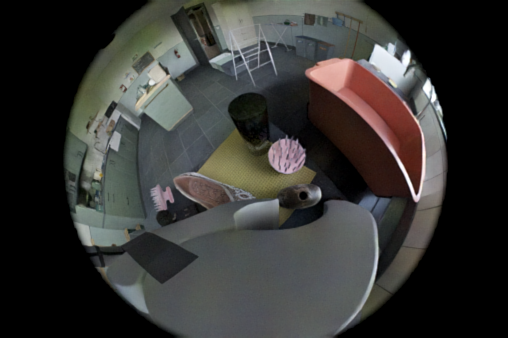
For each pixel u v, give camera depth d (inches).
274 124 12.54
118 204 30.50
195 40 66.74
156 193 9.07
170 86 45.00
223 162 11.96
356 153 7.79
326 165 10.02
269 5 43.11
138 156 72.37
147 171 62.57
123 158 50.42
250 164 11.37
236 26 76.48
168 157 61.55
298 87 62.61
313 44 58.30
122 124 58.17
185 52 85.40
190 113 69.66
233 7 47.18
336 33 38.28
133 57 38.02
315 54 67.68
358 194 8.34
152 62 63.78
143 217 44.83
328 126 9.33
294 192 7.15
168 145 65.30
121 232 29.13
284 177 10.37
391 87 11.98
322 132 10.96
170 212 11.06
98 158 30.70
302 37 59.34
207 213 2.01
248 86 69.96
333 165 10.09
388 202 6.94
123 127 59.09
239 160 11.72
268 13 56.29
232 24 71.60
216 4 37.21
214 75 87.30
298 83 64.12
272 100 61.31
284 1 30.77
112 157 38.33
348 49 44.01
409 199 4.98
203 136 60.82
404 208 5.31
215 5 39.06
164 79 37.79
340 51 52.32
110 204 24.16
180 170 56.19
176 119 63.85
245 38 98.53
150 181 58.77
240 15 62.11
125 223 32.25
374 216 6.97
